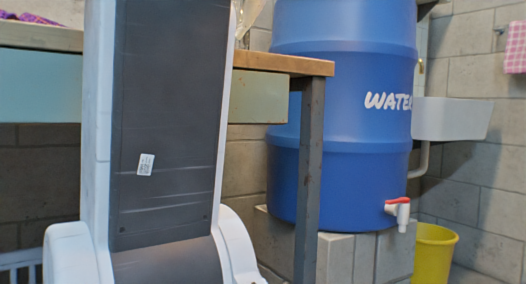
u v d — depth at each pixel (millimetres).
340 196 1058
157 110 342
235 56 643
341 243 1049
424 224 1737
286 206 1138
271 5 1400
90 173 353
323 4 1033
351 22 1015
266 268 1290
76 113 516
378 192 1072
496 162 1701
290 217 1130
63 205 1073
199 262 381
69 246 337
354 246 1081
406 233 1216
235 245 411
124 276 339
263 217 1299
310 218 790
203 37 351
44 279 405
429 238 1724
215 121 379
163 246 374
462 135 1479
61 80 502
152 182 355
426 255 1518
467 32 1799
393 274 1198
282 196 1151
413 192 2006
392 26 1036
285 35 1118
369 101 1035
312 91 761
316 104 770
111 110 326
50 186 1050
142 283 345
